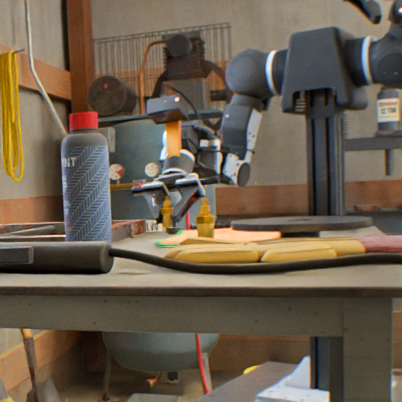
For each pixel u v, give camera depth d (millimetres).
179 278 678
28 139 3122
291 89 1447
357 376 603
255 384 1615
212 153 1446
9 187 2923
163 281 663
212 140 1449
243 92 1527
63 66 3570
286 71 1450
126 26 3576
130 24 3567
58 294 673
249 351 3470
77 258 748
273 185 3345
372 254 627
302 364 1522
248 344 3468
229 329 647
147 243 1107
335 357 1254
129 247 1052
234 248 721
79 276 735
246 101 1530
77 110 3539
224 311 647
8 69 2743
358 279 606
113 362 3752
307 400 1441
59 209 3363
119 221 1376
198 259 716
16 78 2729
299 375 1529
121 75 3574
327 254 689
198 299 655
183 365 2939
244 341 3474
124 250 736
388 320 589
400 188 3129
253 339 3458
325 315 613
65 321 709
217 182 1298
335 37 1376
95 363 3644
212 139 1449
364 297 569
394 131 2704
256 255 716
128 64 3593
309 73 1418
